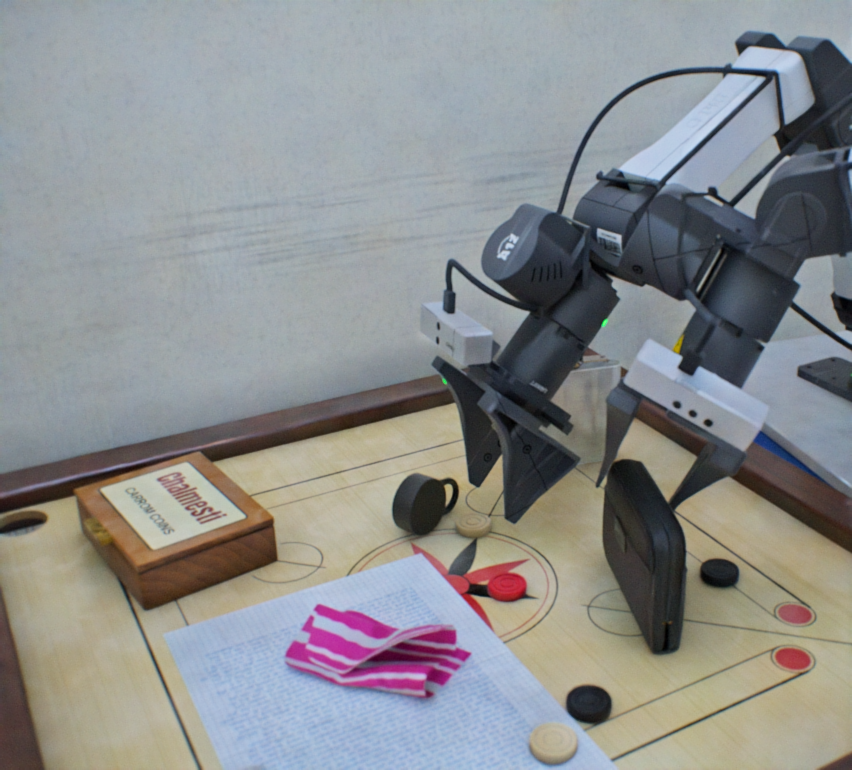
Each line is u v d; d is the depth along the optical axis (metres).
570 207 1.253
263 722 0.704
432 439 1.083
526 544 0.902
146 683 0.741
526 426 0.841
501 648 0.774
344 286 1.138
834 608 0.816
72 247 0.984
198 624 0.802
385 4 1.059
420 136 1.125
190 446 1.030
